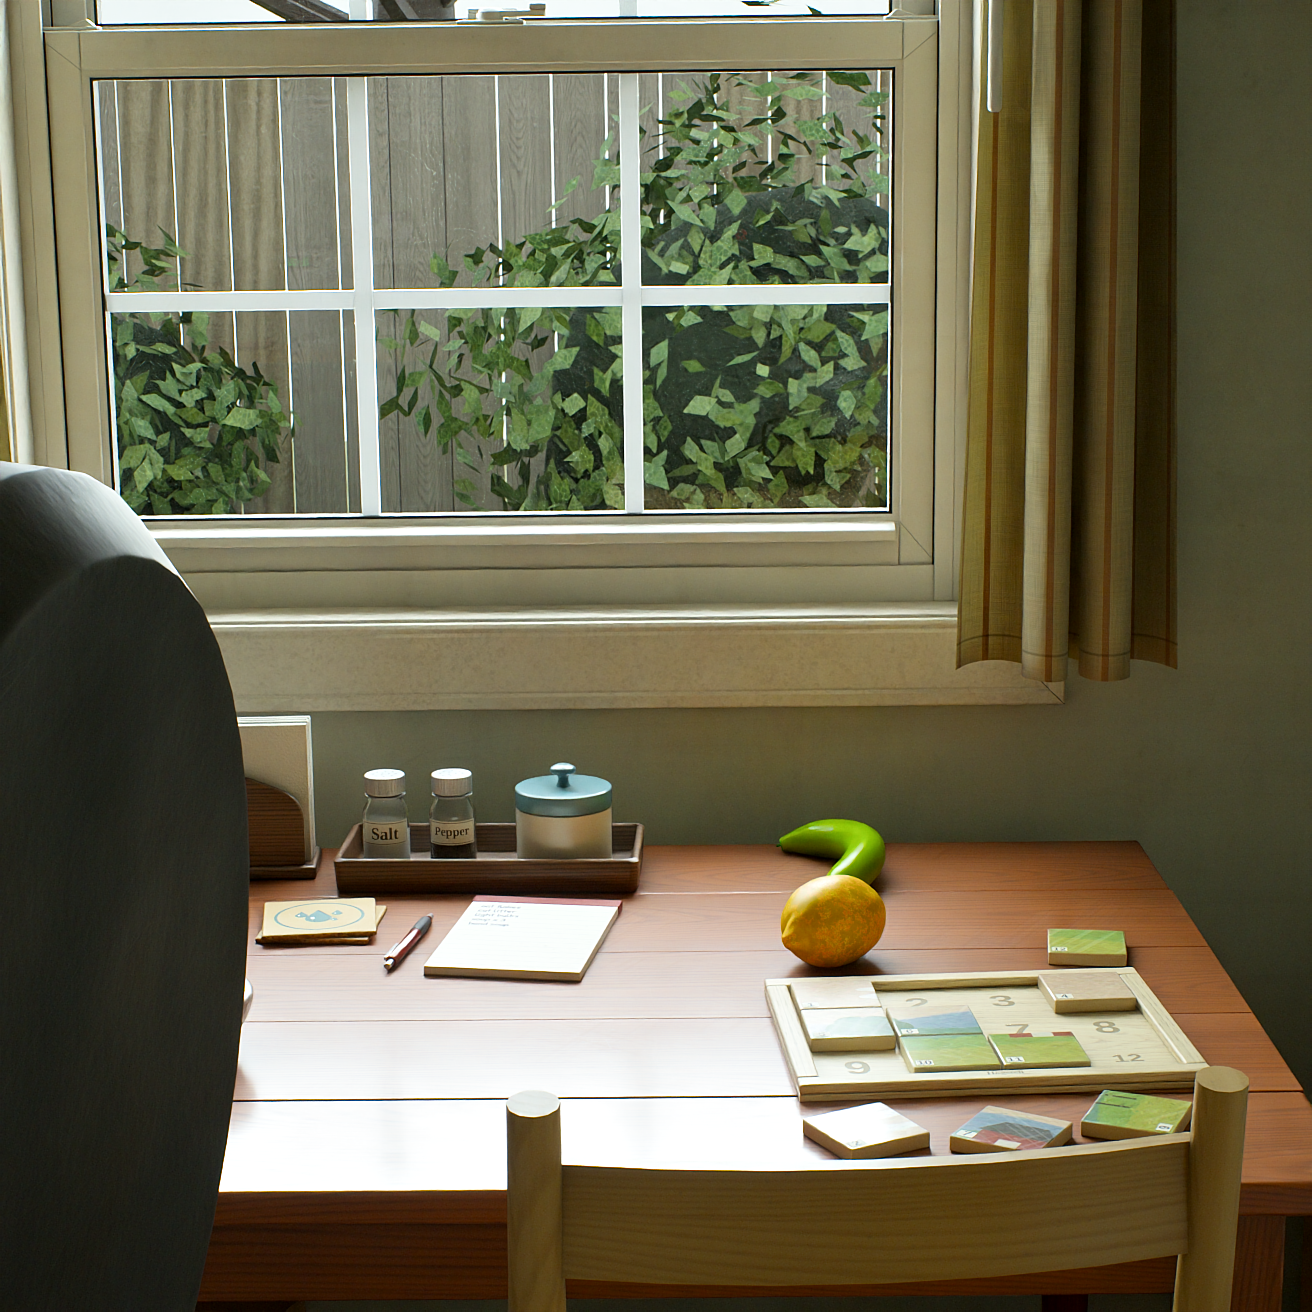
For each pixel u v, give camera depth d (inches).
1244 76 92.58
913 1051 72.30
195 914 7.50
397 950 82.35
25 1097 6.24
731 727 97.82
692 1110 69.87
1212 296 94.24
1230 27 92.22
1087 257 88.66
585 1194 52.95
